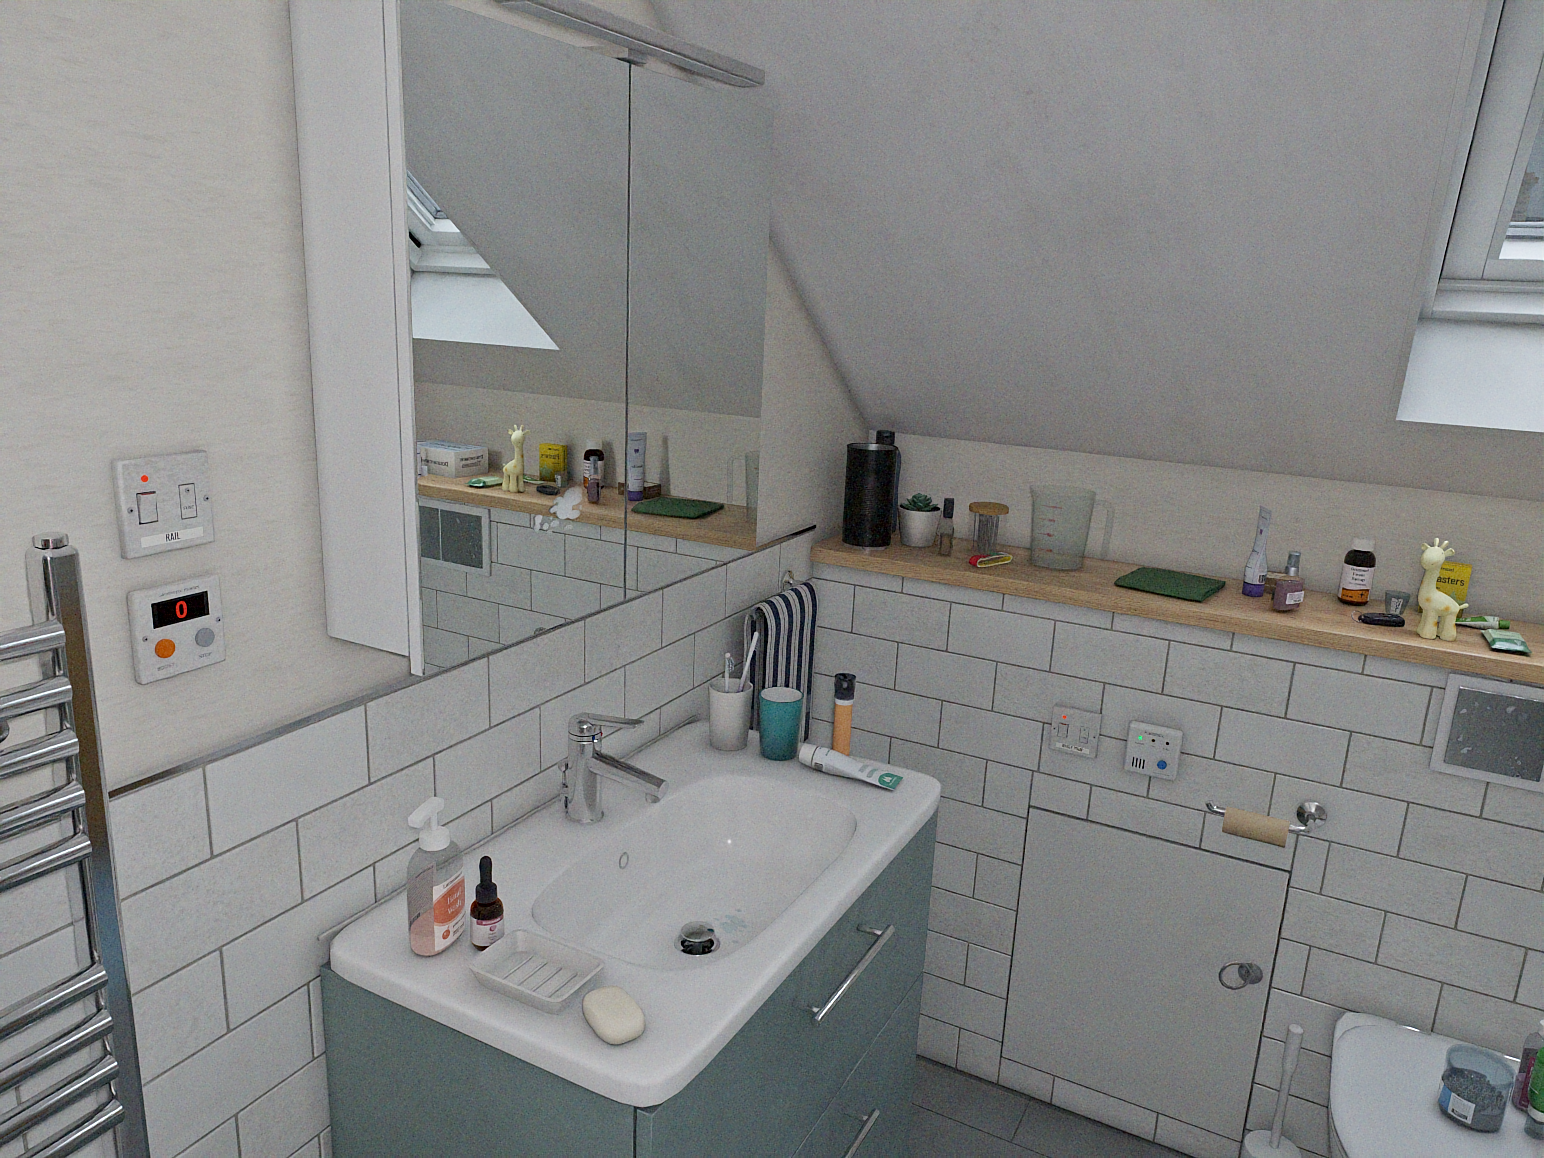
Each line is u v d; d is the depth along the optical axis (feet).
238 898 3.742
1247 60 4.250
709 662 6.353
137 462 3.189
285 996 3.998
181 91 3.163
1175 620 6.303
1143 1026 6.957
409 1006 3.852
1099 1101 7.216
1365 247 4.898
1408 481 6.366
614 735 5.607
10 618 2.981
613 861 4.960
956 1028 7.614
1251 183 4.783
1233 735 6.341
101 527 3.160
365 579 3.777
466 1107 3.865
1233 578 6.976
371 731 4.153
